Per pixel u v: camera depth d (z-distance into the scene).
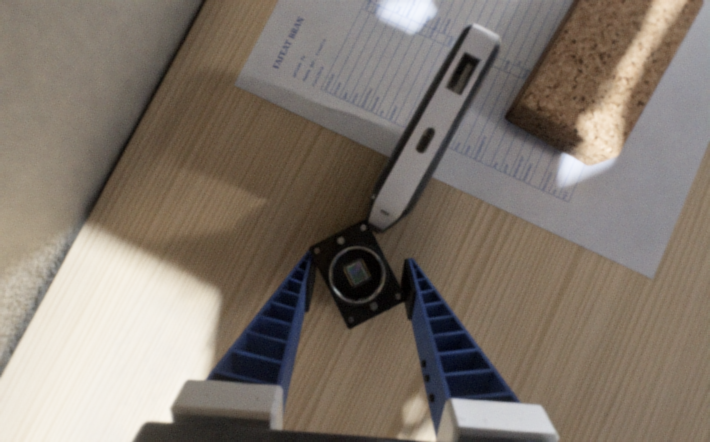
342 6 0.248
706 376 0.220
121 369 0.229
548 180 0.233
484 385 0.127
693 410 0.218
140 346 0.230
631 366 0.222
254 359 0.123
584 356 0.223
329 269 0.178
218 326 0.230
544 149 0.235
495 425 0.102
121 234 0.237
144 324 0.231
